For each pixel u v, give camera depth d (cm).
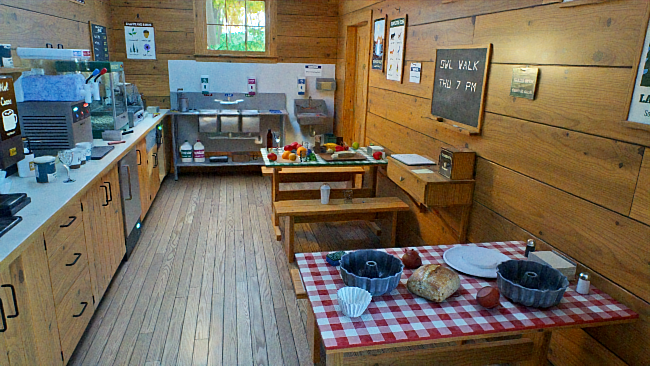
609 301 174.0
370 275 177.0
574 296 177.0
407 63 378.9
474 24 273.9
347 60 575.0
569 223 200.7
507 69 242.5
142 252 374.8
